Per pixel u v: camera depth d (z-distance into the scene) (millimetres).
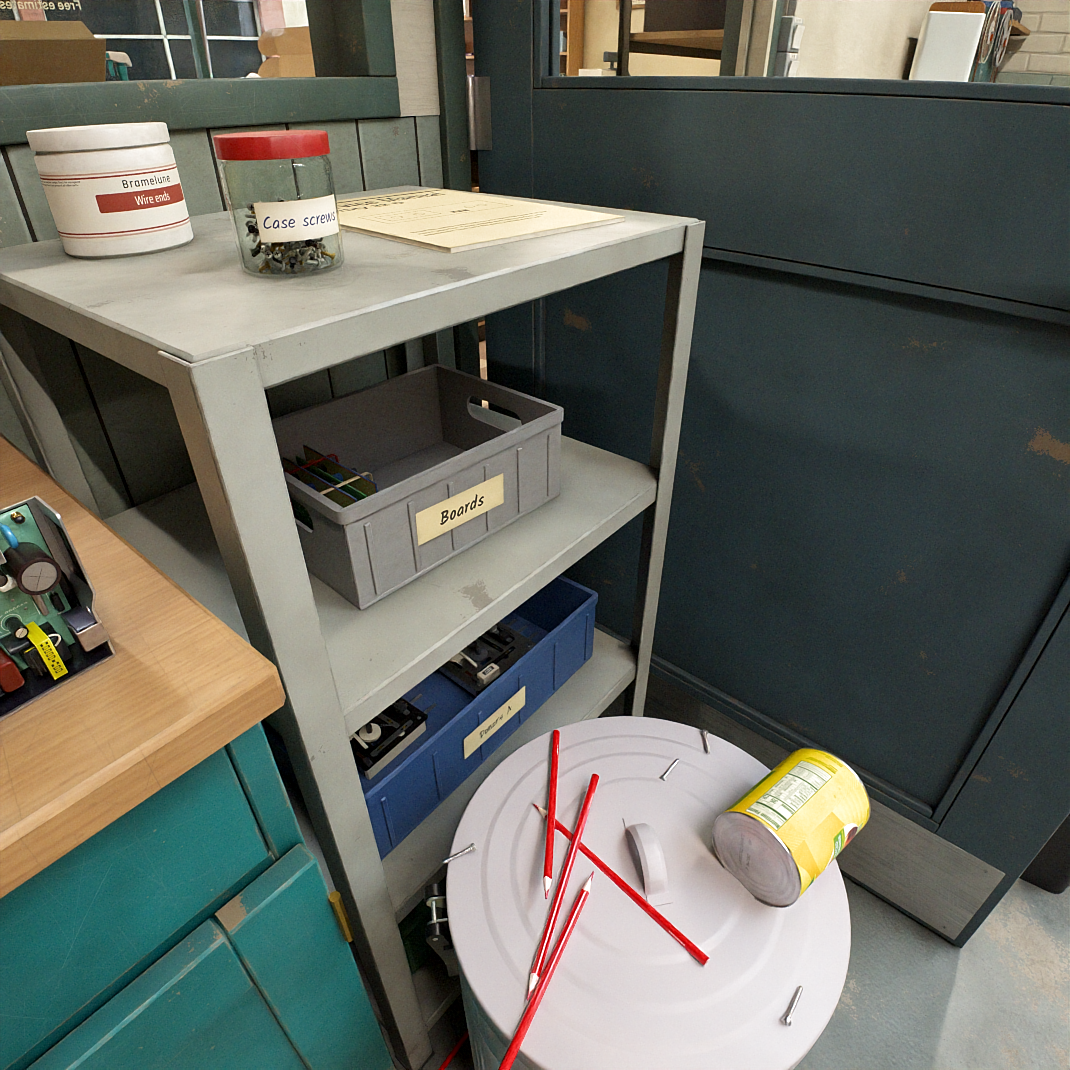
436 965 893
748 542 942
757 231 738
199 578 630
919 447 732
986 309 627
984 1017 904
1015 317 621
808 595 912
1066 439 634
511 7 814
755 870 484
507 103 880
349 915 635
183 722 295
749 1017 431
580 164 849
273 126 736
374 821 671
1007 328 629
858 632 884
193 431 344
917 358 695
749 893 496
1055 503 664
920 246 639
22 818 252
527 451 682
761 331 798
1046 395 631
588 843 528
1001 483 691
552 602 964
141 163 490
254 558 380
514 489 690
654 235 591
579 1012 435
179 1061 397
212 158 700
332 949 477
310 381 896
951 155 591
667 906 486
